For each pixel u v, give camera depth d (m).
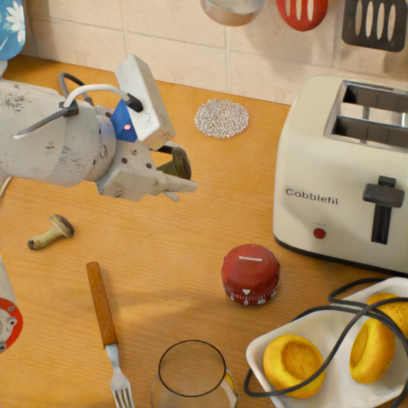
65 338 1.275
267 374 1.178
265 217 1.391
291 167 1.240
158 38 1.517
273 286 1.286
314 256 1.328
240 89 1.537
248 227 1.381
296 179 1.247
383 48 1.323
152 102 0.957
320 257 1.326
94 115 0.971
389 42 1.313
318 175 1.230
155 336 1.272
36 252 1.366
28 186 1.444
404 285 1.263
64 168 0.955
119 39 1.542
